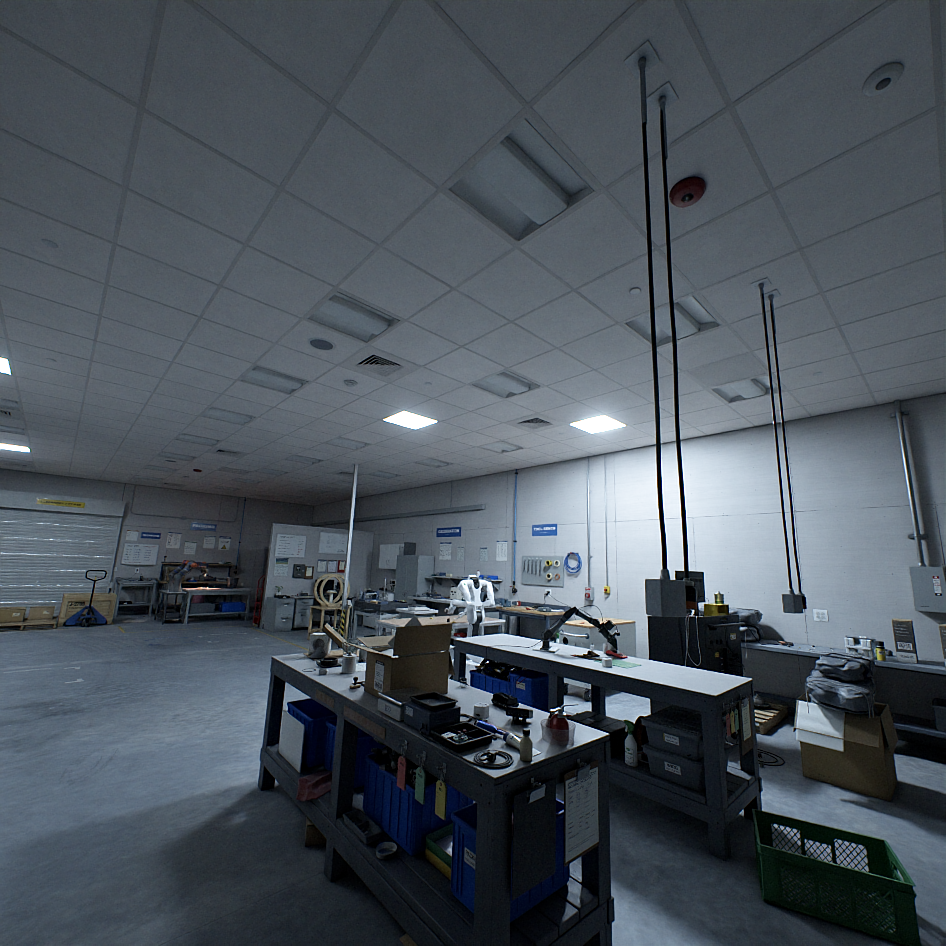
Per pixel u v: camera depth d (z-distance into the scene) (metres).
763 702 5.068
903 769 3.842
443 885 1.849
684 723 2.931
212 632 9.667
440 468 9.205
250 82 1.873
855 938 2.015
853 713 3.471
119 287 3.344
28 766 3.362
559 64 1.768
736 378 4.523
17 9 1.648
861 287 3.054
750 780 2.918
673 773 2.829
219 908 2.063
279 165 2.263
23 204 2.574
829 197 2.342
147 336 4.077
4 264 3.120
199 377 4.966
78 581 11.536
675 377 1.634
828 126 1.974
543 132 2.043
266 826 2.709
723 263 2.864
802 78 1.788
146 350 4.356
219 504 14.013
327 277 3.141
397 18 1.636
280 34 1.698
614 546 7.206
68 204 2.563
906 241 2.626
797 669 5.246
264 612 10.515
